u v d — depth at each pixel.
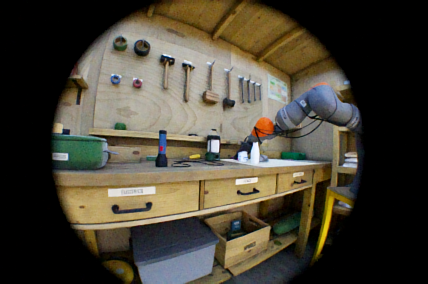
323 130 1.458
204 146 1.185
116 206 0.416
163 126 1.003
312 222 1.345
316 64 1.483
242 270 0.780
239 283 0.864
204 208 0.576
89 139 0.401
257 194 0.731
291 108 0.730
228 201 0.636
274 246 1.005
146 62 0.926
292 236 1.125
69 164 0.370
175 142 1.063
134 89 0.899
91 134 0.719
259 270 0.985
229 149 1.290
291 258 1.088
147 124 0.949
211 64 1.183
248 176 0.694
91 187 0.383
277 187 0.810
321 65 1.428
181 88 1.060
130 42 0.862
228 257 0.803
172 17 1.001
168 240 0.708
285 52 1.387
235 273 0.754
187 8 0.923
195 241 0.721
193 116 1.115
